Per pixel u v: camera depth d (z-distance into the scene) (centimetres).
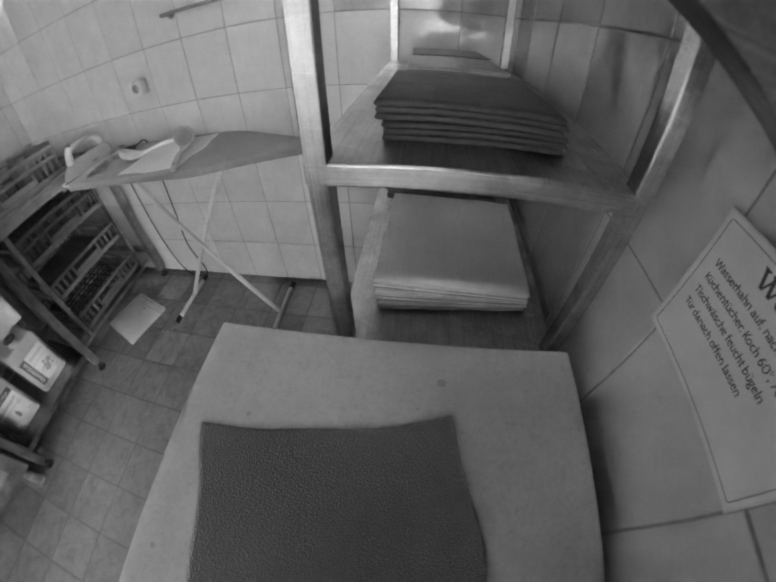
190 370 132.2
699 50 15.9
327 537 27.1
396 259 57.9
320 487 30.9
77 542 72.4
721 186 19.8
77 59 84.1
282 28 83.2
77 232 142.1
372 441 34.6
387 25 81.4
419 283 53.8
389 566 25.2
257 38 85.5
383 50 87.6
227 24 81.3
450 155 31.1
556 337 46.3
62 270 122.2
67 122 105.8
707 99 19.8
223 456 32.5
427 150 32.0
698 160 22.3
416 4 75.7
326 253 38.7
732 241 17.9
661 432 25.2
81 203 121.0
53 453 94.5
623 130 34.9
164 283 172.3
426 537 27.2
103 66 88.1
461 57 66.5
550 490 30.0
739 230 17.1
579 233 49.2
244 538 26.3
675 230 26.4
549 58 57.6
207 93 100.3
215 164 84.5
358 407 38.2
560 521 27.4
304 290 167.7
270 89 99.6
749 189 16.7
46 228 96.7
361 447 34.1
